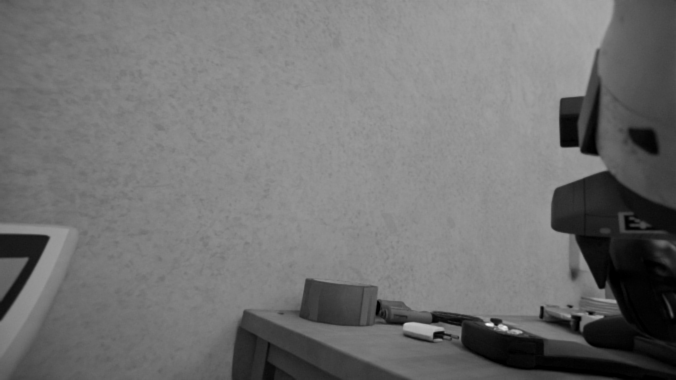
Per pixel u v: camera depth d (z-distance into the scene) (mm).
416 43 762
